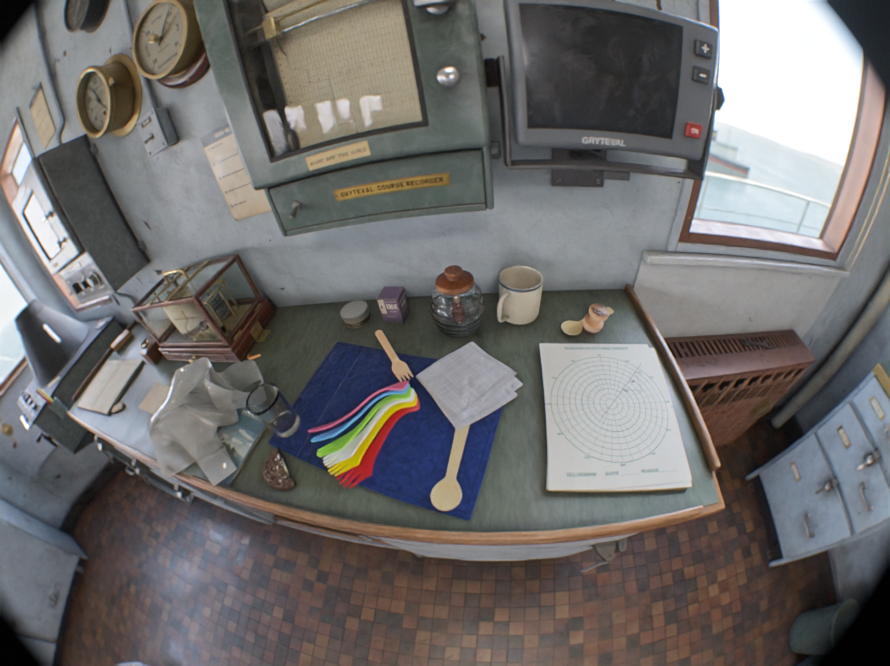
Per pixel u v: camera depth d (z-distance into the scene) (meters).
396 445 0.407
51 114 0.271
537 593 0.772
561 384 0.432
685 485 0.270
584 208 0.483
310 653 0.649
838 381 0.542
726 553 0.622
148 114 0.334
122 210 0.535
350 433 0.420
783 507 0.527
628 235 0.502
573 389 0.421
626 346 0.461
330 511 0.344
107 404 0.535
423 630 0.726
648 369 0.416
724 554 0.623
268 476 0.378
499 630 0.692
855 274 0.343
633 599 0.650
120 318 0.900
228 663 0.553
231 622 0.708
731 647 0.322
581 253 0.550
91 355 0.724
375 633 0.724
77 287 0.533
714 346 0.606
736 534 0.656
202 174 0.483
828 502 0.321
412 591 0.847
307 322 0.668
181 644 0.563
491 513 0.320
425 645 0.680
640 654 0.477
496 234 0.548
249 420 0.469
